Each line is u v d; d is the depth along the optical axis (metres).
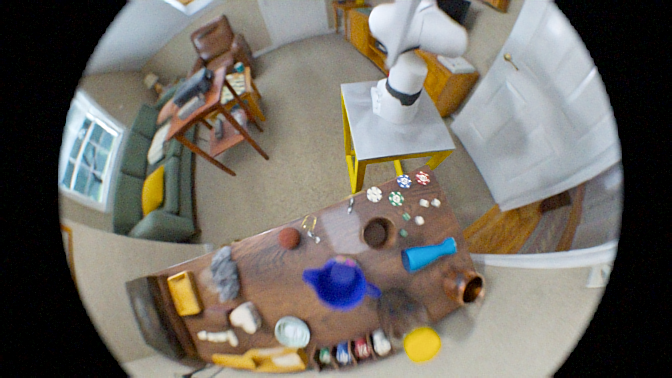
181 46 1.100
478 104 0.956
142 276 0.373
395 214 0.425
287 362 0.285
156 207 0.842
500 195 1.072
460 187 1.233
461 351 0.182
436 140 0.539
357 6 1.406
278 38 1.921
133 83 0.754
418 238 0.403
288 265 0.401
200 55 1.318
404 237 0.406
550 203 0.895
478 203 1.179
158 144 0.954
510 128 0.760
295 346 0.309
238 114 1.112
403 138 0.546
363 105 0.598
